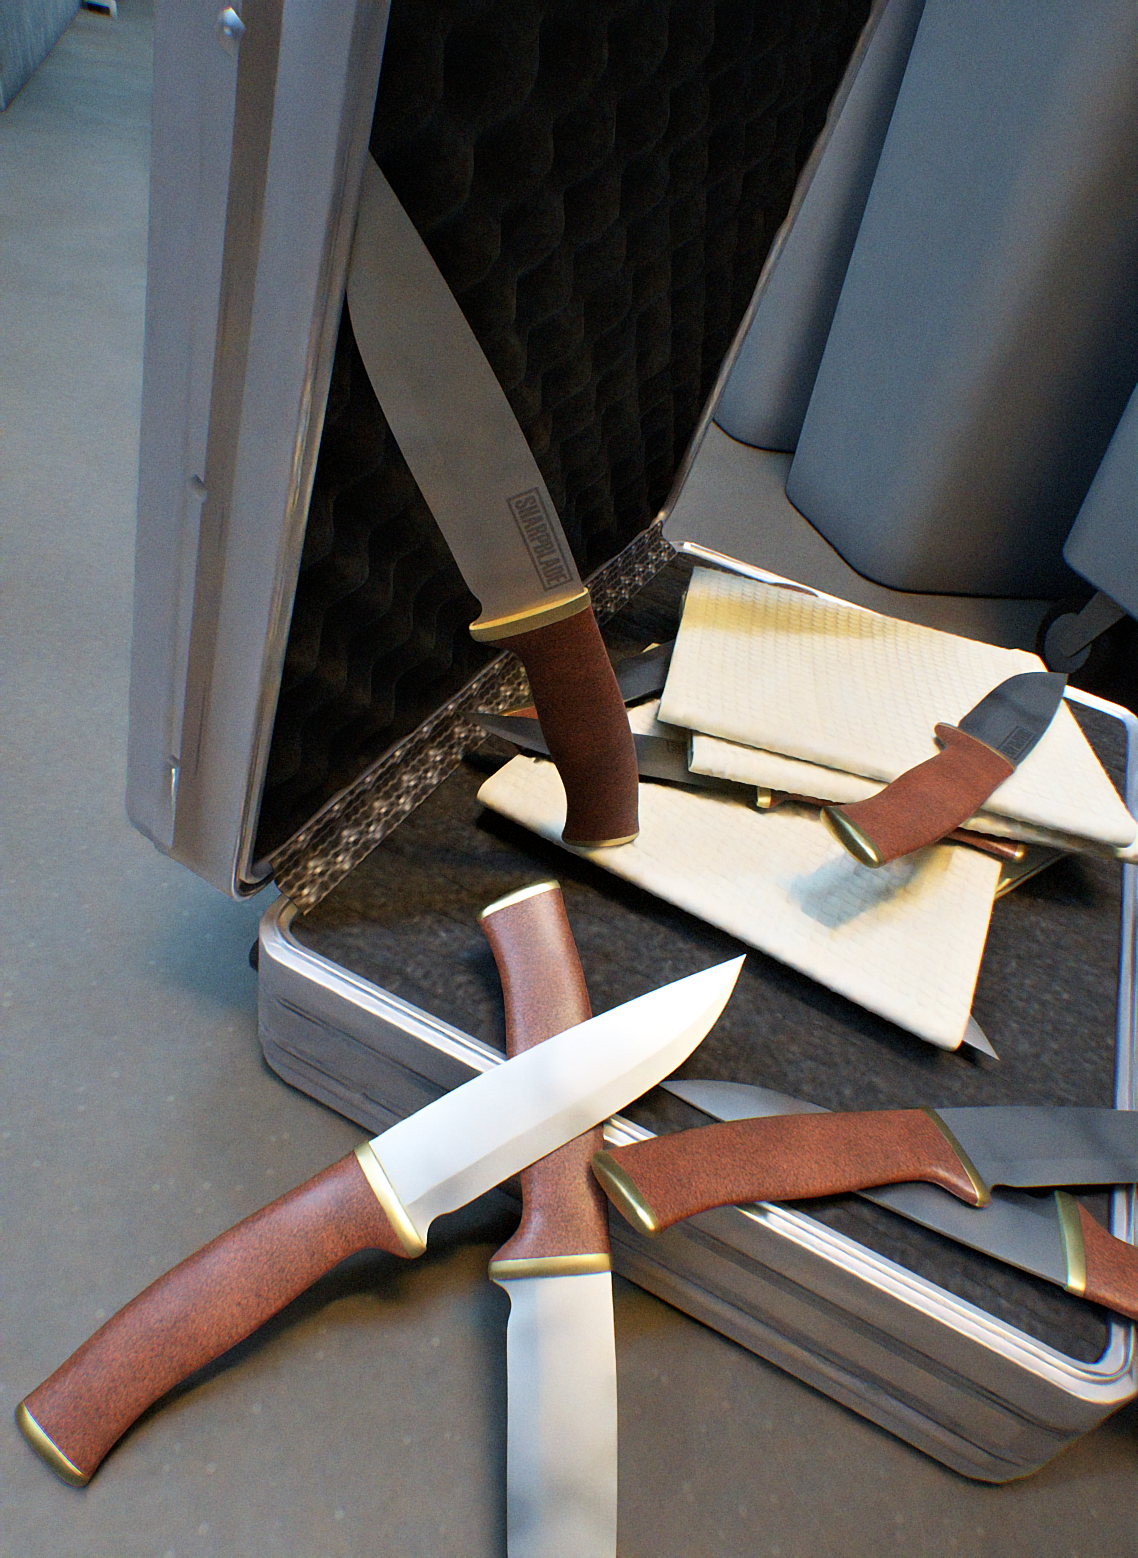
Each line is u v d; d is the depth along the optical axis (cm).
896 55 87.6
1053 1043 40.5
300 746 36.5
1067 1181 34.4
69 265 116.9
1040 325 74.4
